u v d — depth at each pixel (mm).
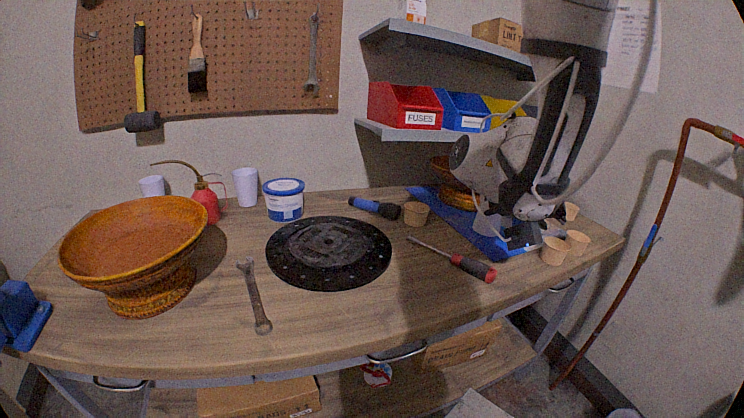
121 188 663
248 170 771
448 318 410
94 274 299
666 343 554
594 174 935
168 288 363
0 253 461
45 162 506
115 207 419
